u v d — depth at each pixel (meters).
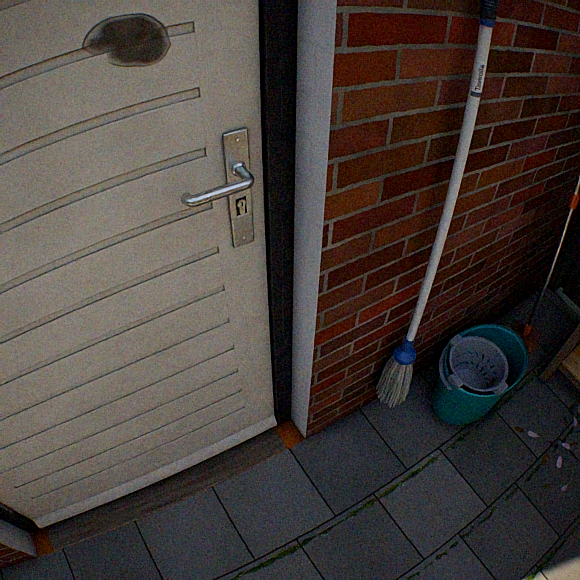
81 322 0.725
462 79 0.672
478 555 1.107
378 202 0.783
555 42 0.730
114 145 0.551
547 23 0.673
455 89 0.681
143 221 0.668
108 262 0.679
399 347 1.222
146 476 1.244
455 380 1.264
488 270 1.336
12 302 0.608
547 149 1.032
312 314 0.943
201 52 0.524
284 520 1.225
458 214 0.978
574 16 0.697
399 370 1.244
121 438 1.037
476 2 0.556
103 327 0.764
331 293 0.901
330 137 0.618
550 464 1.311
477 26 0.596
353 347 1.133
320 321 0.952
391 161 0.726
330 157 0.645
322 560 1.131
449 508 1.236
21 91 0.417
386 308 1.087
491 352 1.366
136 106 0.533
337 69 0.537
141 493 1.257
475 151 0.844
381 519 1.224
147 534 1.162
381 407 1.517
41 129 0.469
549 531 1.129
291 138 0.699
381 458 1.377
